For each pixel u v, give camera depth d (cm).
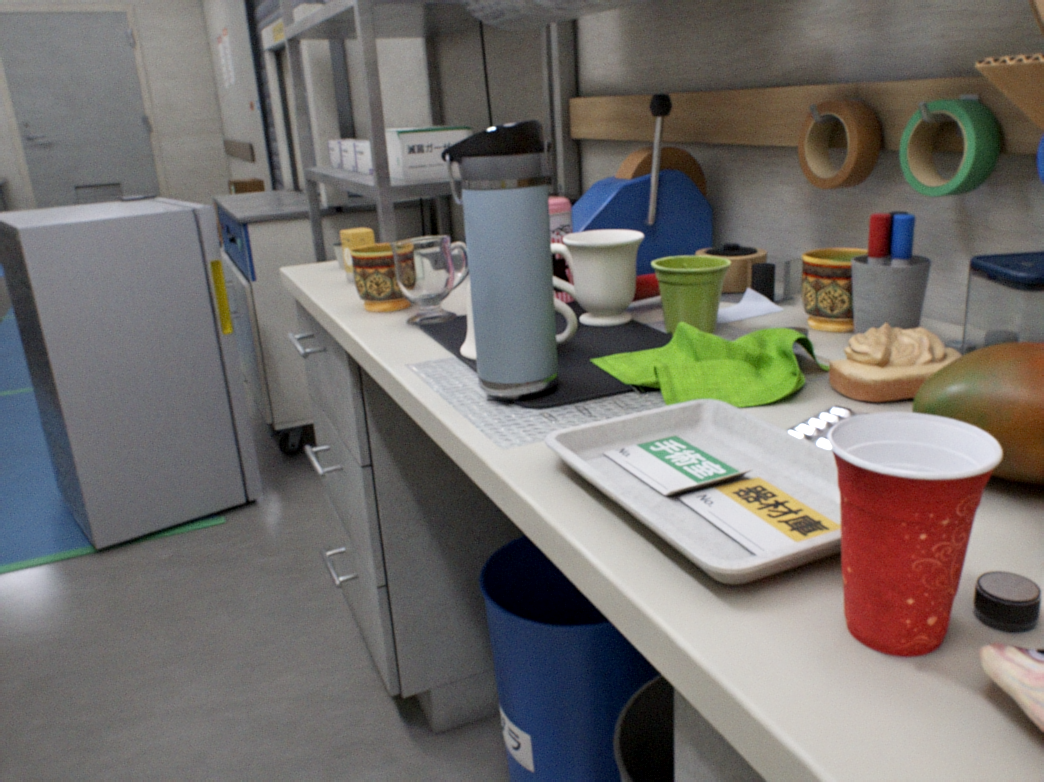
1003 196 95.8
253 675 175.9
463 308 124.6
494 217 77.4
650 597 50.4
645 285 117.1
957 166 100.4
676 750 53.4
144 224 217.3
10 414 343.2
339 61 351.1
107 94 795.9
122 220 213.9
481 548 149.8
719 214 143.6
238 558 222.8
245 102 662.9
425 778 146.6
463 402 85.1
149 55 802.6
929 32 100.6
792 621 47.5
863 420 46.1
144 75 804.3
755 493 61.7
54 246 205.9
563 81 177.4
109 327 217.4
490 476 70.6
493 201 76.9
